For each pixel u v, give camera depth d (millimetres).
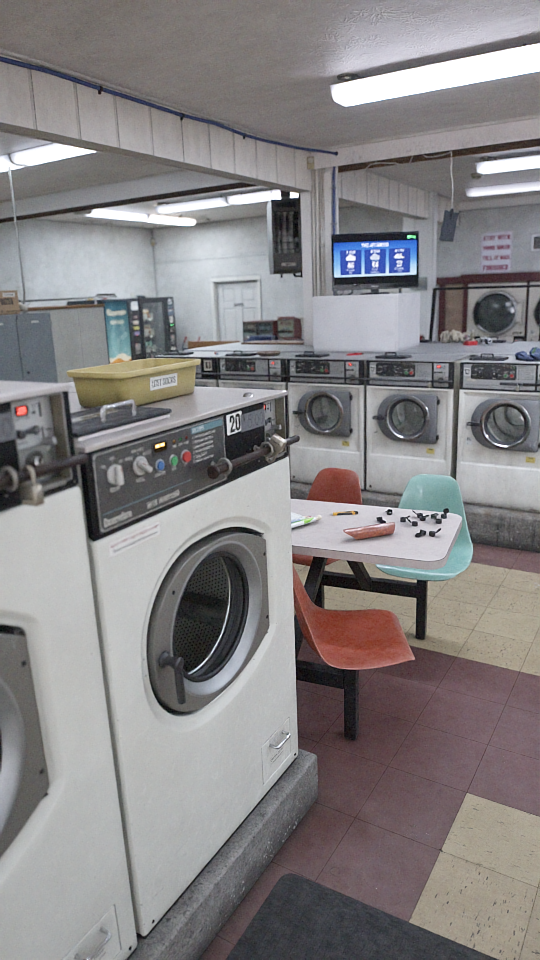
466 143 5092
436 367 4723
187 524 1647
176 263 12322
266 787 2159
